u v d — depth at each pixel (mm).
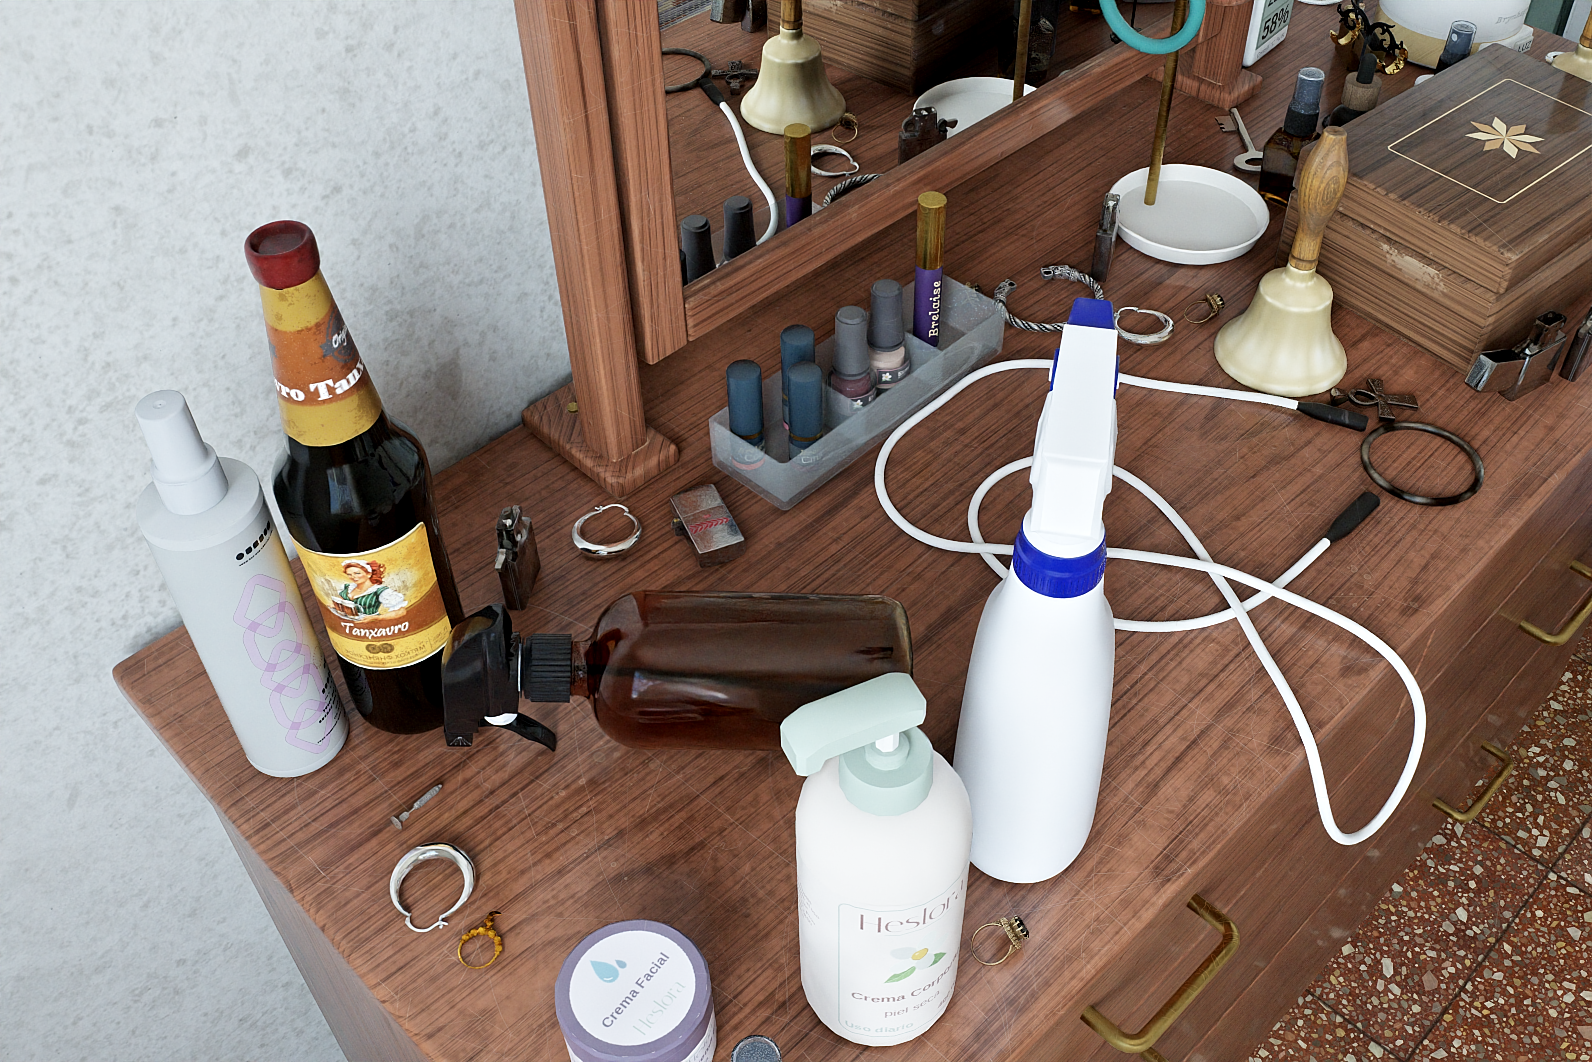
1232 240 1022
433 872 686
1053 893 672
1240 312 972
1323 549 810
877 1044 616
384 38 727
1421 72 1195
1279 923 1037
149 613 802
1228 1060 1215
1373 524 832
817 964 590
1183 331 959
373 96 739
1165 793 708
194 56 662
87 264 676
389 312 816
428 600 684
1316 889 1079
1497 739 1430
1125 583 805
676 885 679
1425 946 1518
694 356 951
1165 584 804
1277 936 1061
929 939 562
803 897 569
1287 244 985
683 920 666
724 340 962
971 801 649
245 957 1005
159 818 883
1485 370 862
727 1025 630
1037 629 559
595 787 718
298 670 684
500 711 693
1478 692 1169
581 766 727
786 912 668
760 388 832
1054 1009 633
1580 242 919
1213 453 876
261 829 704
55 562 743
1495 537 823
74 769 818
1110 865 681
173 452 594
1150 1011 863
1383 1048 1441
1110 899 669
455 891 679
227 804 715
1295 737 729
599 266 771
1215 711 742
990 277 1005
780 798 712
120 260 686
